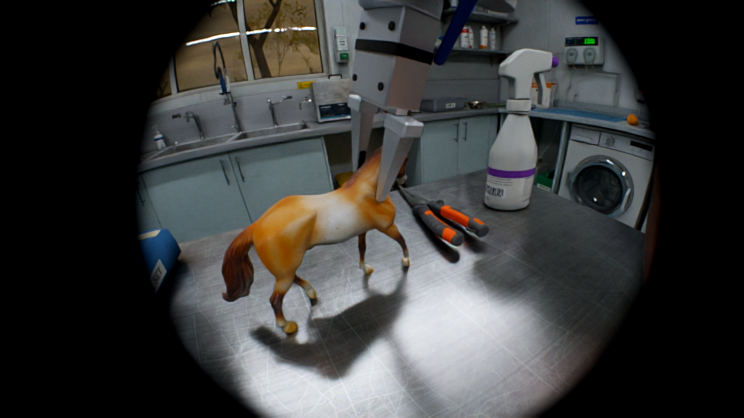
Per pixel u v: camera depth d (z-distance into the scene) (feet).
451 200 1.483
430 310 0.758
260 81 6.030
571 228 1.109
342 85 5.684
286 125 6.127
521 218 1.235
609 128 4.447
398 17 0.463
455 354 0.614
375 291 0.848
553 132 7.390
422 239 1.123
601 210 4.818
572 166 5.345
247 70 5.791
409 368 0.588
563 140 5.306
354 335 0.688
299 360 0.614
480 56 8.155
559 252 0.959
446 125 6.386
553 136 7.076
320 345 0.659
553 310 0.705
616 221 1.120
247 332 0.693
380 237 1.160
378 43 0.517
